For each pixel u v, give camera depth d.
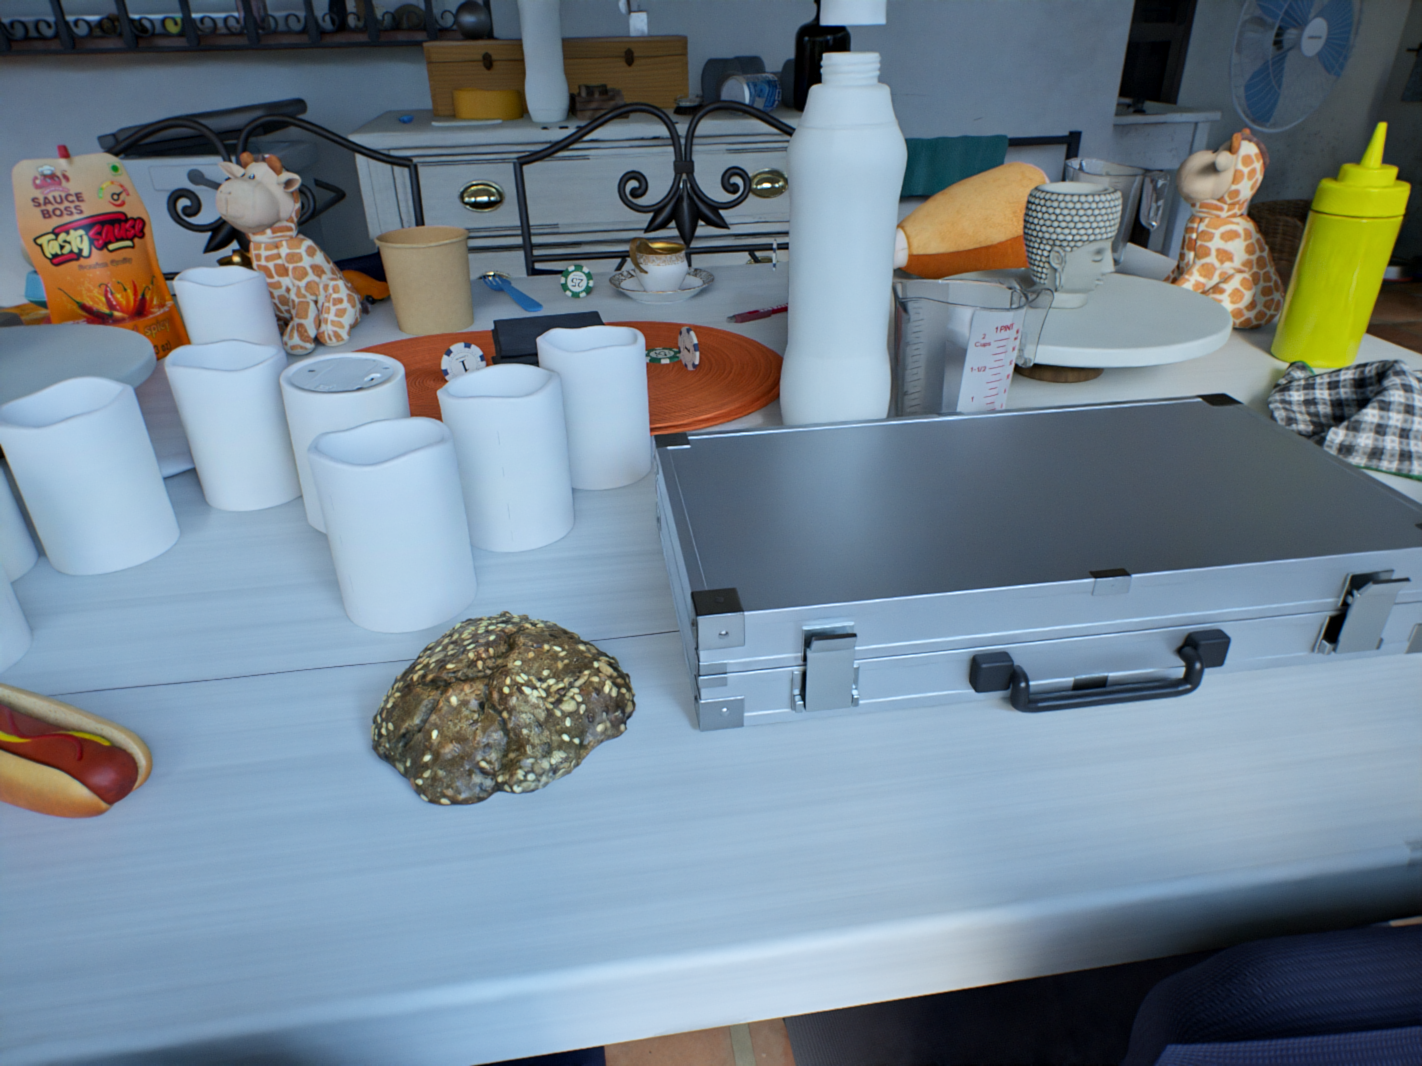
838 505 0.508
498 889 0.369
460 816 0.403
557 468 0.594
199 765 0.434
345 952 0.346
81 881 0.377
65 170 0.869
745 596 0.431
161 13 2.271
